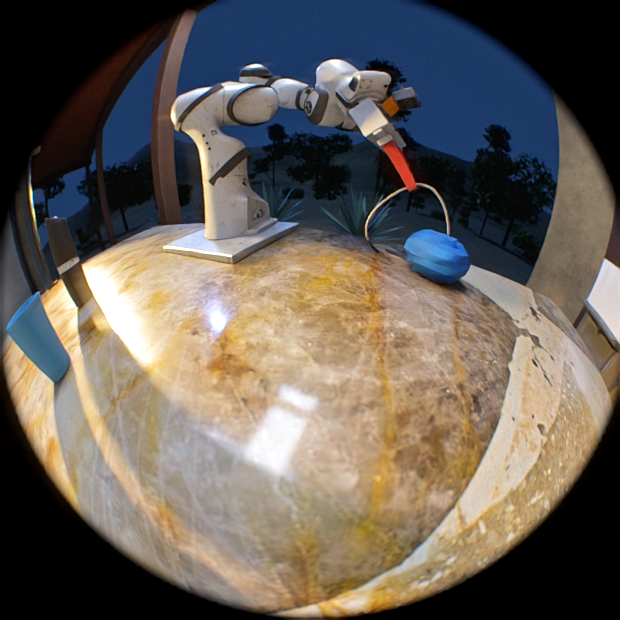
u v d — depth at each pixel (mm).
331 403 114
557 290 560
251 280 249
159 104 414
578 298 330
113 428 61
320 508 56
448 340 162
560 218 442
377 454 83
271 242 390
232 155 285
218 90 176
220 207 337
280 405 112
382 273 283
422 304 216
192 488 53
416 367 138
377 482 68
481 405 97
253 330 170
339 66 160
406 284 258
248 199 362
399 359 146
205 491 55
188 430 85
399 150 225
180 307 192
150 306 189
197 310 189
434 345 158
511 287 291
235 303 204
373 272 284
